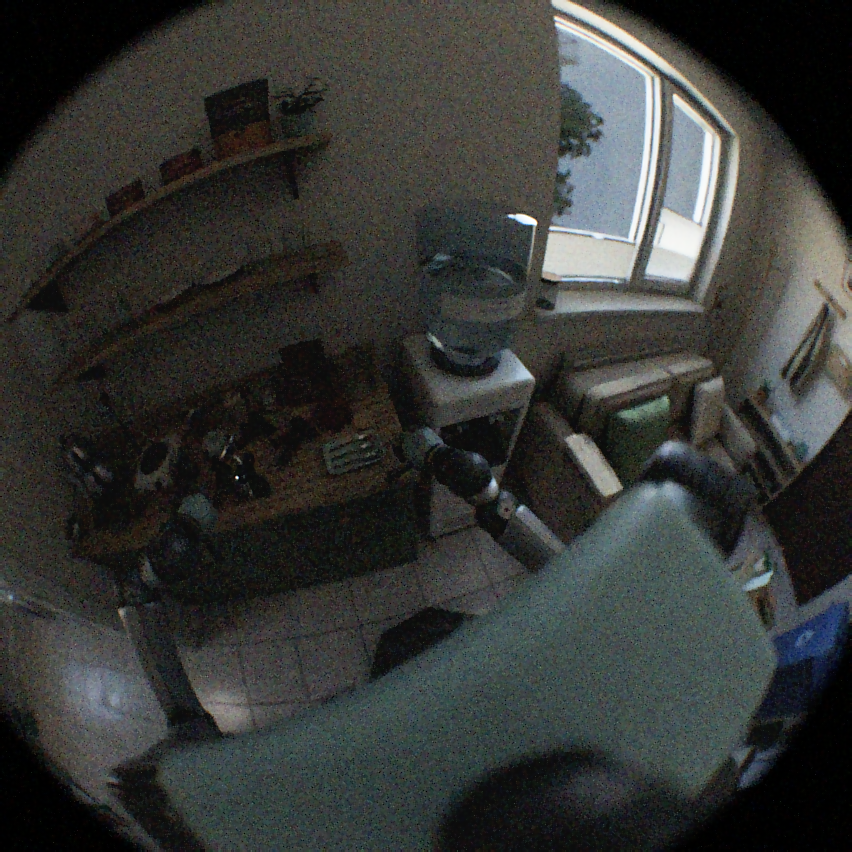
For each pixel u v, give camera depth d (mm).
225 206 510
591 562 102
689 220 842
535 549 430
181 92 195
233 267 605
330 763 60
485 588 1340
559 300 1068
